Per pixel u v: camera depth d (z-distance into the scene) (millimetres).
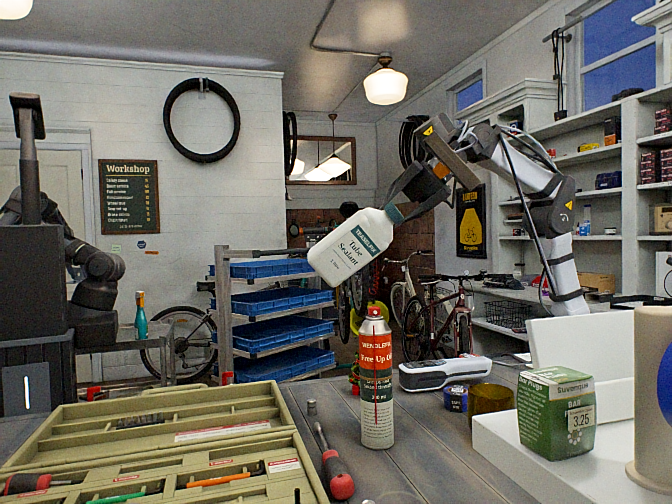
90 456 659
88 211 3758
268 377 2220
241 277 2193
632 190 2367
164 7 3168
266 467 628
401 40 3825
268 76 4152
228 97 3880
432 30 3651
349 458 704
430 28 3614
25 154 1371
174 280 3979
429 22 3510
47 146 3661
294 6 3205
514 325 3187
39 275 1264
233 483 590
